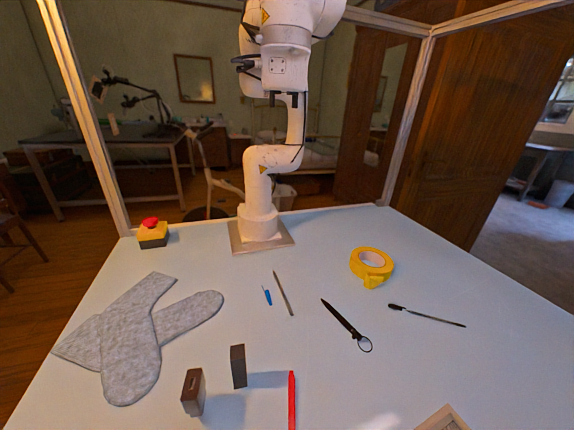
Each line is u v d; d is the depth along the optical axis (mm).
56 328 1248
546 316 478
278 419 300
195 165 3944
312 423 298
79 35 3134
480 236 2460
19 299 1406
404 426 299
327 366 366
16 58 2726
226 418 298
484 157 1450
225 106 4098
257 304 472
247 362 365
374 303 490
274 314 452
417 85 764
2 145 2472
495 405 325
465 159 1407
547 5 453
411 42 1668
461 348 404
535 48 1183
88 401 305
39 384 319
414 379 353
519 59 1181
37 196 2321
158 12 3267
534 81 1281
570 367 379
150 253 607
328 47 4021
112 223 2315
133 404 305
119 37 3267
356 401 323
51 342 1175
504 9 523
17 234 2046
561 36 1189
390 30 670
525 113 1388
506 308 493
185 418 295
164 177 3736
